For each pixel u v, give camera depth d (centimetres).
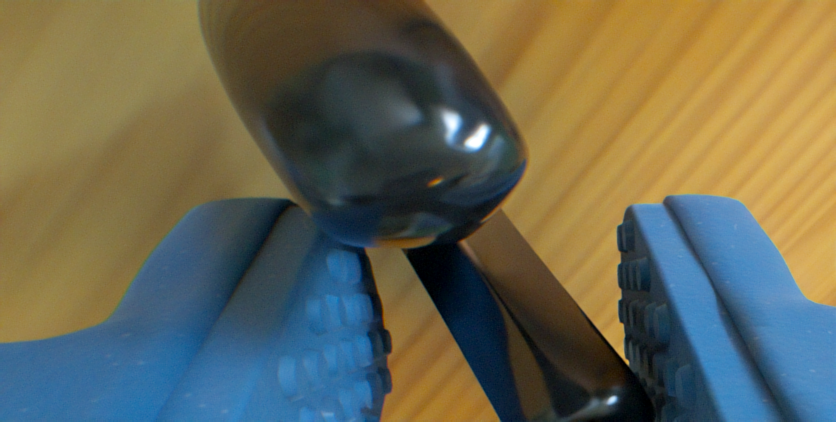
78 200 8.4
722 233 5.9
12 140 7.9
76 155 8.2
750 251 5.7
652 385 6.1
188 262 5.0
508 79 9.3
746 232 6.0
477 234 6.1
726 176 11.7
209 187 8.8
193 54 7.9
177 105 8.2
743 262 5.5
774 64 10.7
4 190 8.1
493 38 9.0
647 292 5.9
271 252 5.3
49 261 8.7
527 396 5.2
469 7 8.6
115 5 7.5
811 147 12.0
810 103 11.4
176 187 8.7
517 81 9.4
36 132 7.9
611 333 13.0
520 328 5.5
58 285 8.9
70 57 7.6
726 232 5.9
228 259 5.1
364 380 6.2
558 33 9.2
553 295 5.9
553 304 5.8
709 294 5.1
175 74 8.0
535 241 11.1
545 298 5.8
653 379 6.1
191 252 5.1
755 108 11.1
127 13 7.6
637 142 10.6
